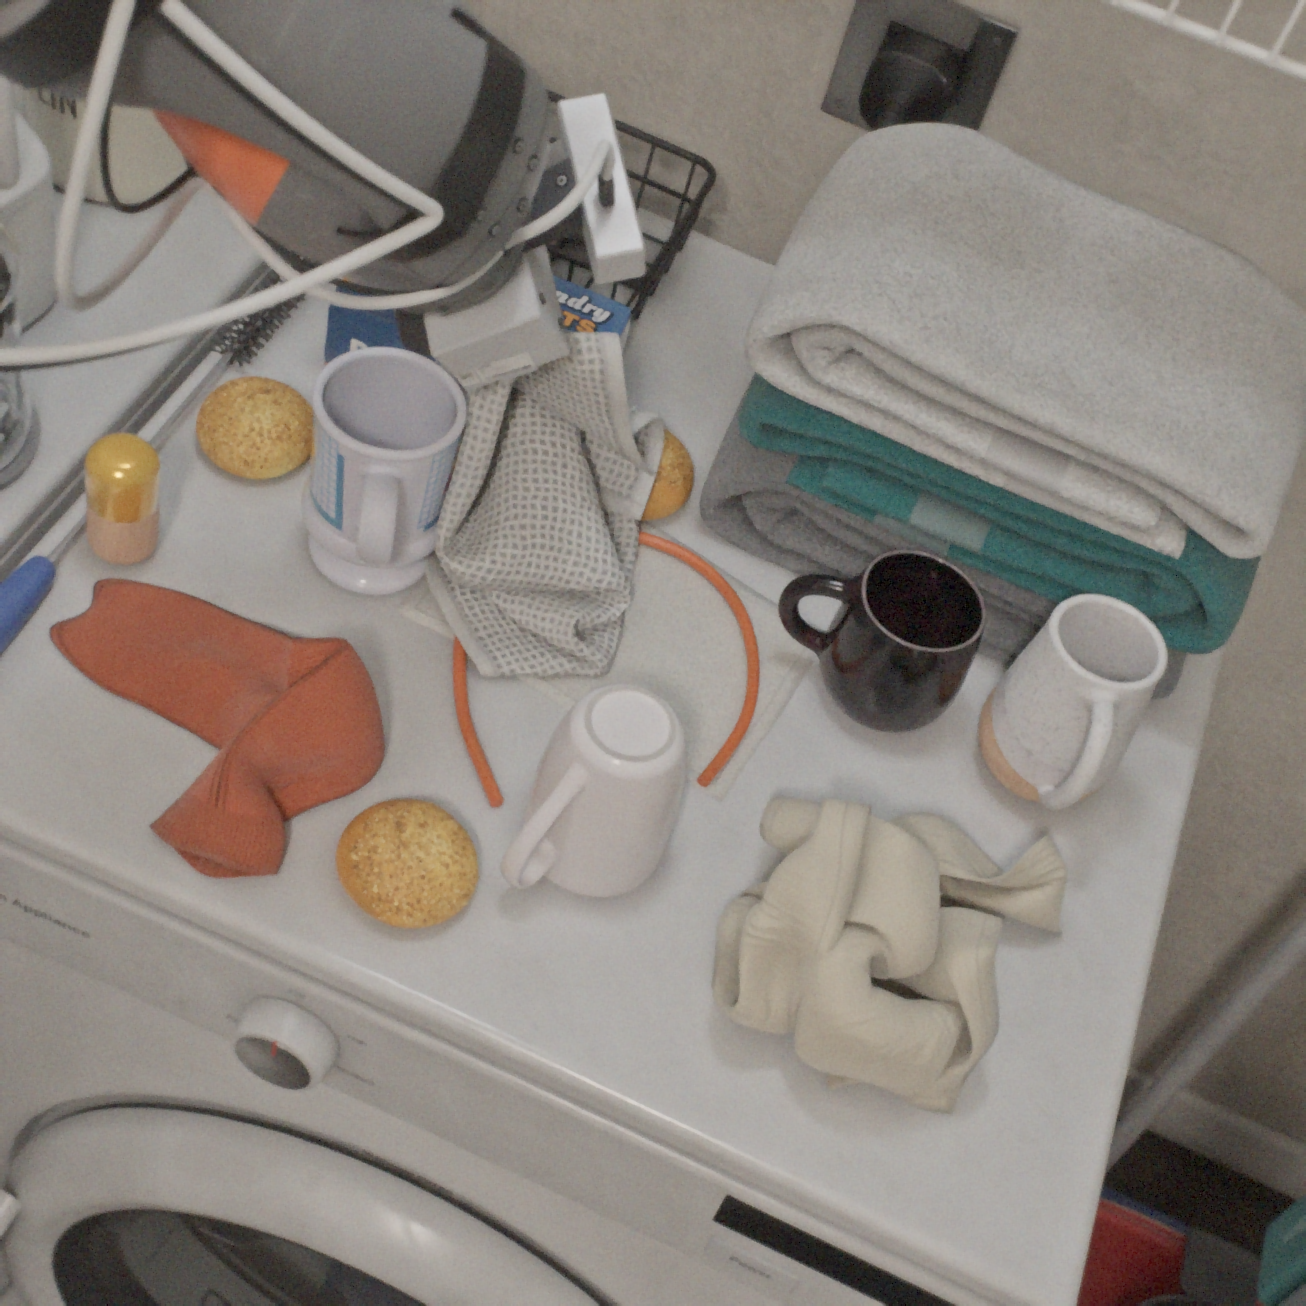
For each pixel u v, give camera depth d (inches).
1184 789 46.32
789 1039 39.55
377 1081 40.80
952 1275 37.67
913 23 53.92
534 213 36.60
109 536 42.37
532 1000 38.82
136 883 38.85
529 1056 38.13
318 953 38.51
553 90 59.91
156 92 26.68
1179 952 77.16
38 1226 48.82
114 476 41.06
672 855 41.80
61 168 50.25
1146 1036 81.63
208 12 25.96
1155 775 46.37
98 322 48.25
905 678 43.12
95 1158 45.84
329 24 27.17
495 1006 38.56
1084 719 42.02
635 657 45.13
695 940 40.56
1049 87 53.99
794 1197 37.89
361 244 31.05
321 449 41.62
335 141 27.29
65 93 26.81
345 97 27.82
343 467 41.35
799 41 55.76
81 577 43.12
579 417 43.18
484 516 44.19
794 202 59.48
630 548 46.43
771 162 58.81
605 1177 40.04
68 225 26.60
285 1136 44.13
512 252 35.68
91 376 47.04
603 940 40.07
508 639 44.14
